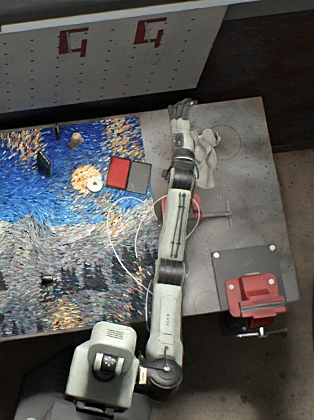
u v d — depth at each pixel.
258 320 3.511
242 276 3.580
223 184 3.731
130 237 3.689
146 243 3.685
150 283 3.651
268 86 3.804
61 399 4.166
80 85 3.474
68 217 3.704
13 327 3.622
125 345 2.831
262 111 3.788
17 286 3.652
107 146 3.759
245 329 4.457
